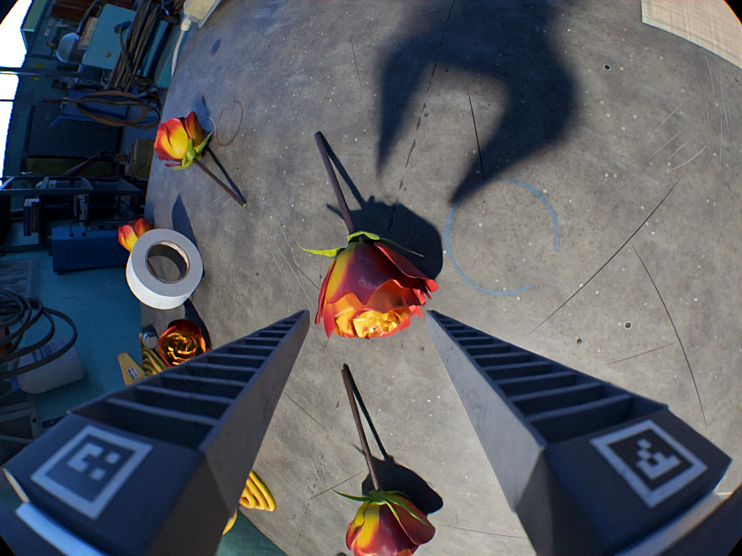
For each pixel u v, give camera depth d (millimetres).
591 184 169
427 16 209
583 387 59
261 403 70
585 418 51
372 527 220
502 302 213
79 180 1796
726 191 108
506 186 202
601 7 129
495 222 209
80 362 618
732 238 109
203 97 410
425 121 227
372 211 262
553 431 51
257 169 339
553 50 163
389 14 227
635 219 154
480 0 182
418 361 254
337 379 304
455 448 242
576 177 174
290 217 315
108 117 1191
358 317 184
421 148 232
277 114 315
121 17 576
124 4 1359
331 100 273
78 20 1409
